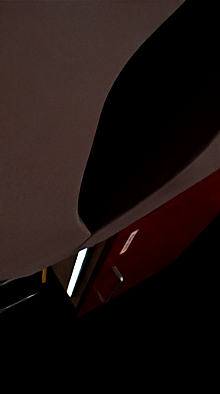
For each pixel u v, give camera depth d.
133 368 1.994
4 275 0.055
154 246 0.803
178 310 2.247
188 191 0.573
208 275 2.426
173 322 2.196
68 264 0.948
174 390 1.953
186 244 1.074
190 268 2.432
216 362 2.089
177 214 0.666
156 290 2.298
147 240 0.708
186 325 2.198
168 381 1.980
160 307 2.237
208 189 0.641
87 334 2.062
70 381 1.891
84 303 0.940
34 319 2.052
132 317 2.170
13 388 1.808
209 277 2.419
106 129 0.057
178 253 1.143
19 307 1.943
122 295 2.238
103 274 0.749
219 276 2.437
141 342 2.091
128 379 1.952
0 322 2.002
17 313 2.039
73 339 2.030
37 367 1.901
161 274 2.367
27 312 2.067
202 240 2.576
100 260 0.676
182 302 2.282
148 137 0.051
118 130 0.055
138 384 1.944
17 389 1.809
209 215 0.880
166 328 2.166
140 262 0.877
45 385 1.852
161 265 1.152
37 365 1.907
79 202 0.064
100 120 0.058
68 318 2.095
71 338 2.032
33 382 1.849
